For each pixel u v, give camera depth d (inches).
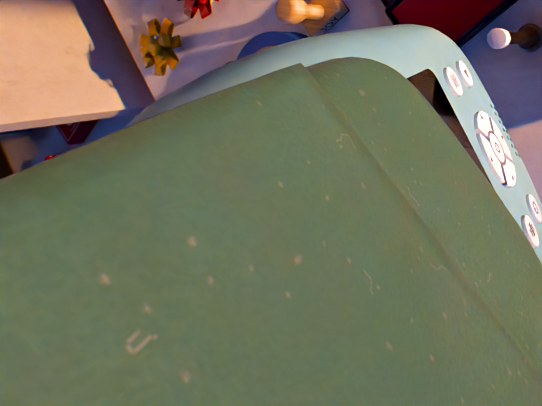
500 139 4.37
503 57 16.05
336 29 18.45
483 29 16.30
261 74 2.13
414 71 3.28
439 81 3.66
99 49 24.56
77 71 22.92
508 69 15.99
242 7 20.15
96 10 25.88
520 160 4.81
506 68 16.01
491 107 4.74
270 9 19.61
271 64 2.22
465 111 3.91
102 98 23.05
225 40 20.50
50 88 21.45
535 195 4.70
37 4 23.46
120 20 22.89
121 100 23.75
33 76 21.20
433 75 3.60
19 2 22.81
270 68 2.18
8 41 21.30
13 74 20.61
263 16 19.74
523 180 4.55
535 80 15.66
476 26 16.22
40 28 22.82
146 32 22.25
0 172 29.99
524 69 15.79
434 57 3.83
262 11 19.76
